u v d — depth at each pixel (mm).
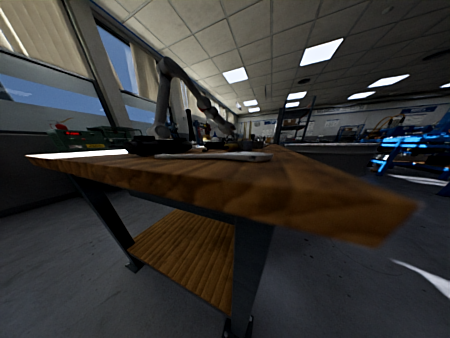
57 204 1328
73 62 1361
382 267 606
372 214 52
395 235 807
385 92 4185
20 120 1167
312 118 5908
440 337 389
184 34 1820
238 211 85
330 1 1427
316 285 535
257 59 2400
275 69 2740
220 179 79
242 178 80
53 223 1002
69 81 1400
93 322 436
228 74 2898
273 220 75
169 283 554
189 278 433
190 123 646
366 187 61
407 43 2072
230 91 3862
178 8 1470
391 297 490
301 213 65
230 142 287
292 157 183
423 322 421
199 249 551
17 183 1144
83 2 1332
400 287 522
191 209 285
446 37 1964
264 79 3166
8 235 875
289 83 3409
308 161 144
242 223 143
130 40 1804
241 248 166
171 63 439
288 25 1712
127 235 554
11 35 1036
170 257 515
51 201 1345
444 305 463
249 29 1761
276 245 747
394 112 4790
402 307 460
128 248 564
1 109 1079
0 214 1091
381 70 2860
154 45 2013
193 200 101
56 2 1205
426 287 521
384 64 2635
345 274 577
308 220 65
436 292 503
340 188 60
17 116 1151
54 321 441
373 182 1830
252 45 2051
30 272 614
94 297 508
